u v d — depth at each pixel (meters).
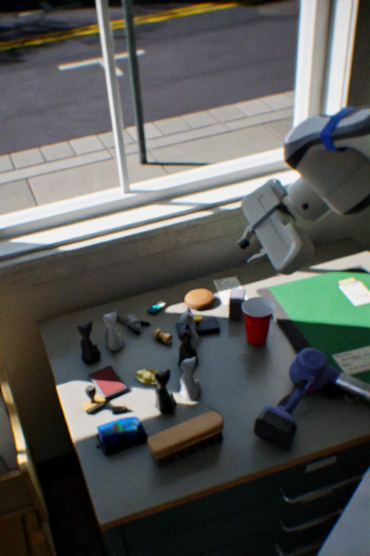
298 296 1.666
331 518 1.494
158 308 1.686
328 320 1.576
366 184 0.989
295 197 1.118
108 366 1.523
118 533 1.251
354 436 1.292
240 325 1.612
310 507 1.430
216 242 1.815
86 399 1.459
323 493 1.409
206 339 1.582
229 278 1.779
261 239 1.184
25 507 1.548
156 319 1.668
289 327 1.570
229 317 1.628
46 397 1.977
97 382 1.482
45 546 1.549
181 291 1.755
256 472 1.249
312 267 1.780
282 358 1.498
